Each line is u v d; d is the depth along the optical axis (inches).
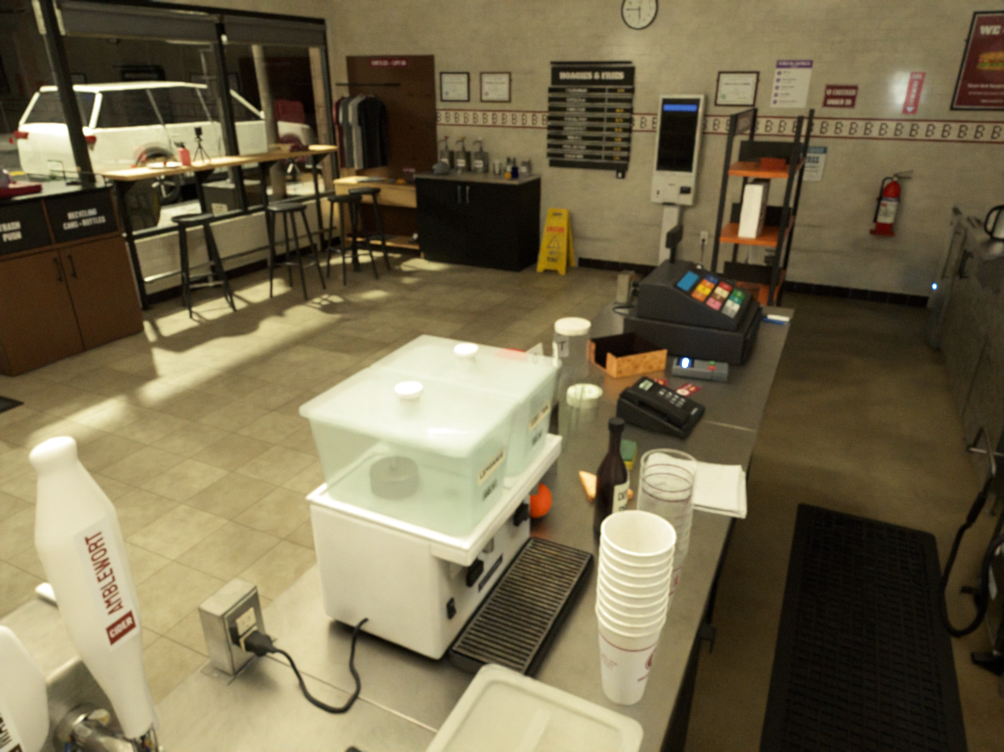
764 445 143.11
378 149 287.52
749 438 71.50
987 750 78.42
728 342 88.64
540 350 80.61
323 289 247.75
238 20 241.98
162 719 40.32
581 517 58.73
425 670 43.63
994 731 80.69
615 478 53.84
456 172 263.96
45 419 154.10
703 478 63.46
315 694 41.94
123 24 206.67
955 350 161.93
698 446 69.96
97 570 17.82
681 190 238.95
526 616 47.76
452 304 231.43
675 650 45.14
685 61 232.27
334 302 233.54
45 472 16.56
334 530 43.12
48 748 22.38
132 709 20.10
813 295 240.71
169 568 107.46
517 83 260.42
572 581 51.07
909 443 143.86
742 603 100.28
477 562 44.32
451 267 276.09
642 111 244.33
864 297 234.79
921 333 205.20
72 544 17.16
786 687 85.98
